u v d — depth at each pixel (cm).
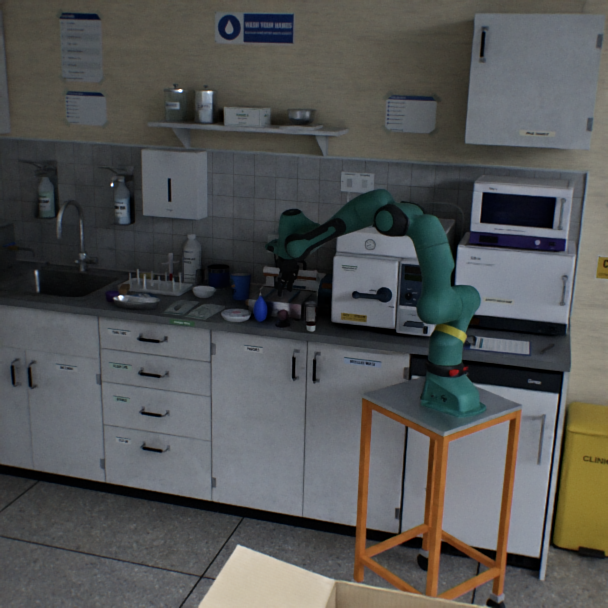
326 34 352.9
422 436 324.3
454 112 346.8
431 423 265.1
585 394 362.3
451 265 271.7
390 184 361.1
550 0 325.9
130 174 390.5
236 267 391.2
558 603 312.3
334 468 338.5
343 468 337.4
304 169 369.9
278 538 349.3
